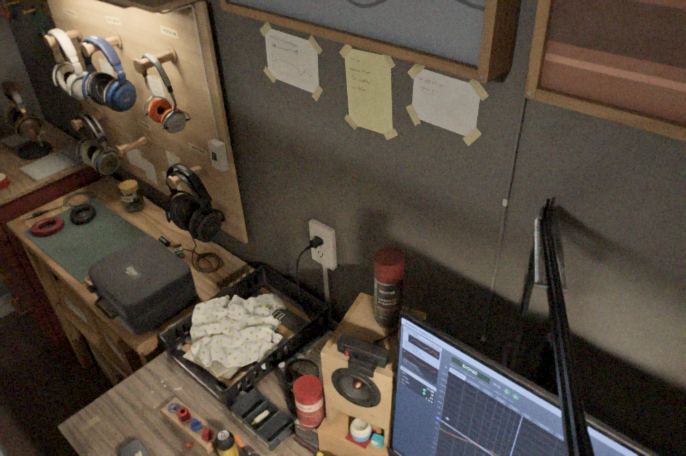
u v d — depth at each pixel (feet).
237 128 4.494
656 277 2.616
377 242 3.955
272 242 4.994
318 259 4.491
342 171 3.844
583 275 2.895
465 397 2.627
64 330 7.208
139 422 4.083
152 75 4.820
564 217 2.809
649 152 2.364
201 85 4.358
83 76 5.438
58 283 6.572
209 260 5.503
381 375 3.074
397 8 2.649
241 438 3.947
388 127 3.344
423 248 3.652
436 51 2.637
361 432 3.432
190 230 5.035
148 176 5.941
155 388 4.322
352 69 3.318
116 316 4.727
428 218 3.486
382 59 3.124
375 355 2.985
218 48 4.149
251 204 4.927
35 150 6.883
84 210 6.248
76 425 4.081
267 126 4.197
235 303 4.836
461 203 3.239
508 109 2.735
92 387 7.338
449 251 3.498
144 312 4.638
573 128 2.550
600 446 2.180
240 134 4.506
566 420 1.326
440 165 3.211
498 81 2.699
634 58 2.045
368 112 3.398
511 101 2.703
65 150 6.918
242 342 4.538
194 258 5.537
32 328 8.236
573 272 2.930
